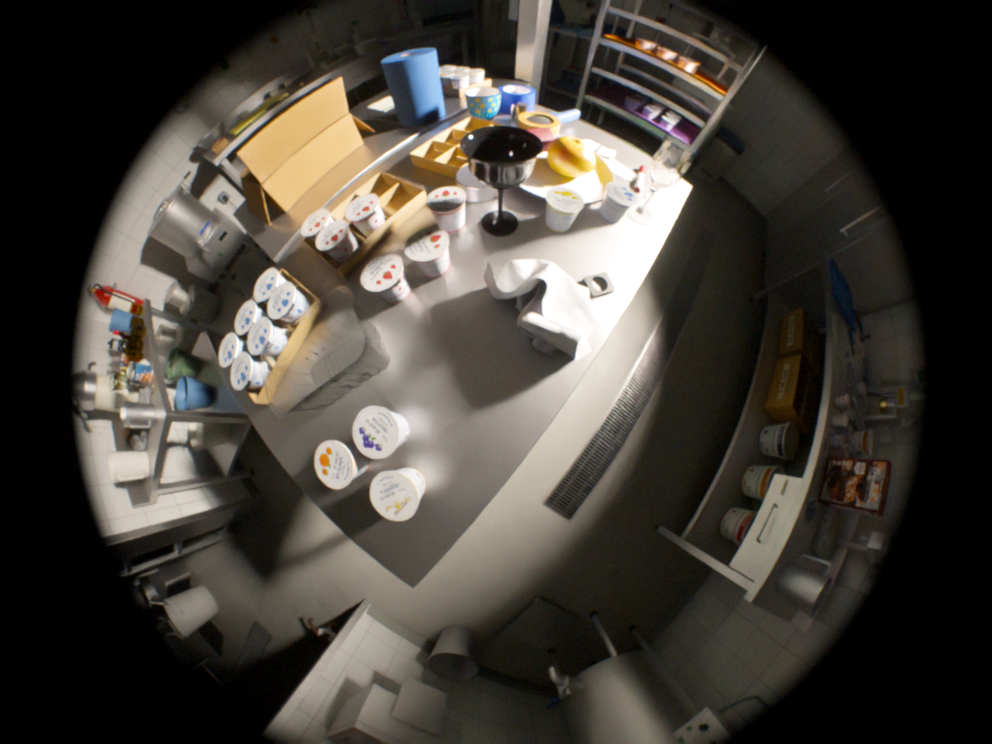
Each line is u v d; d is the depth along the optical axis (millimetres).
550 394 364
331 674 470
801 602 241
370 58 652
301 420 349
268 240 406
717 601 792
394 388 361
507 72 1706
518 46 393
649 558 1098
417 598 1048
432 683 700
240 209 432
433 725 330
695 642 687
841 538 328
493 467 347
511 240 401
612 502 1152
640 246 409
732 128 994
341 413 353
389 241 399
